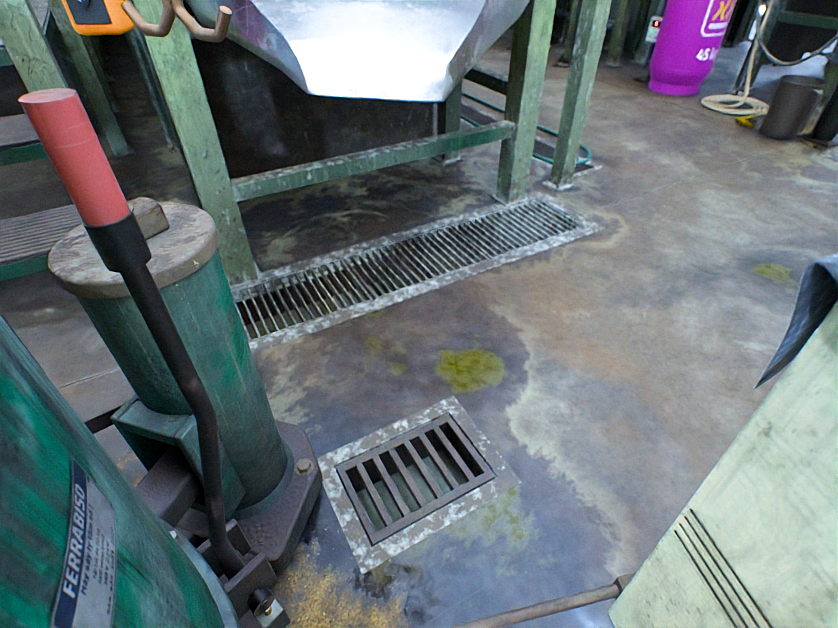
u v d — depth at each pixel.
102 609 0.265
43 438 0.263
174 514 0.688
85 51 2.079
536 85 1.655
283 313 1.670
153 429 0.644
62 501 0.258
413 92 1.008
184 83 1.139
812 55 2.381
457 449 1.172
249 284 1.536
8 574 0.202
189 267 0.544
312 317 1.409
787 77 2.413
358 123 2.044
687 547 0.350
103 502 0.309
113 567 0.290
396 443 1.072
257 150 1.900
